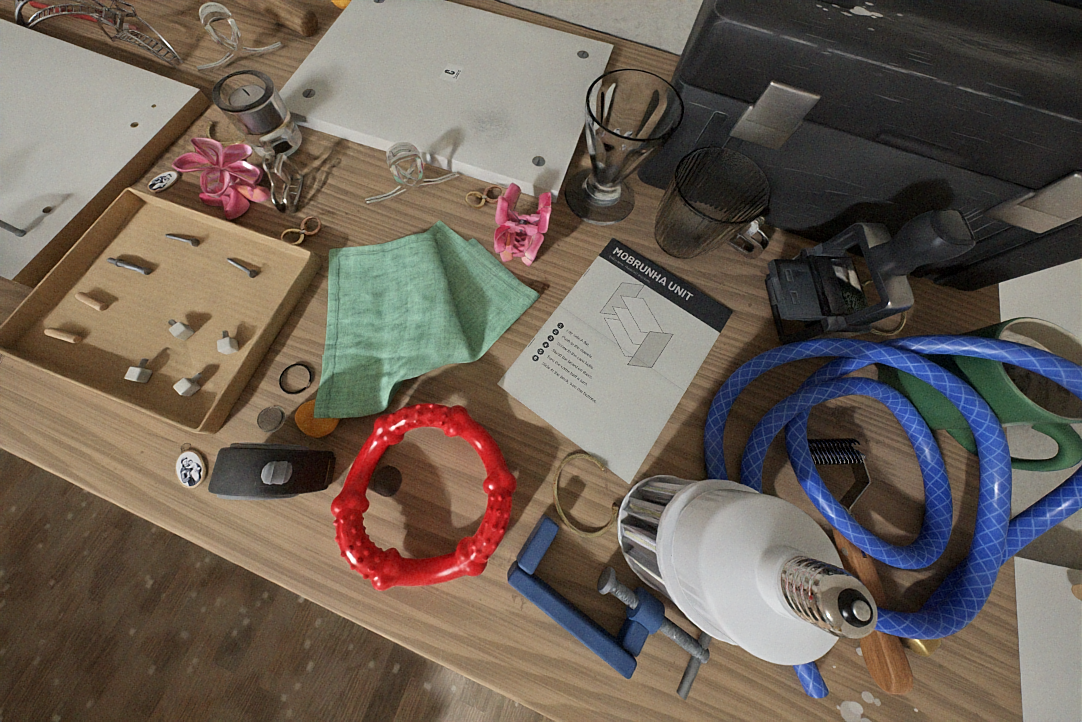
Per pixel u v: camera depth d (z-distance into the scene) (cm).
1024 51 25.6
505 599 29.0
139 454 31.7
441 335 33.2
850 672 28.2
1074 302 61.0
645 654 28.2
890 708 27.6
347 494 28.6
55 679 85.1
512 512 31.1
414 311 35.3
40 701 83.7
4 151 39.5
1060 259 32.7
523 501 31.4
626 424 33.7
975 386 28.3
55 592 90.6
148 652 87.3
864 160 31.5
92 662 86.4
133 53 47.5
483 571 29.6
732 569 18.7
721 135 34.3
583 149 44.7
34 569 92.0
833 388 30.7
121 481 30.9
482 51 47.2
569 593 29.3
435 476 31.9
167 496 30.7
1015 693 28.1
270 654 88.0
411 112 43.3
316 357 35.0
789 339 36.3
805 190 36.0
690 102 32.6
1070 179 26.8
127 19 49.5
